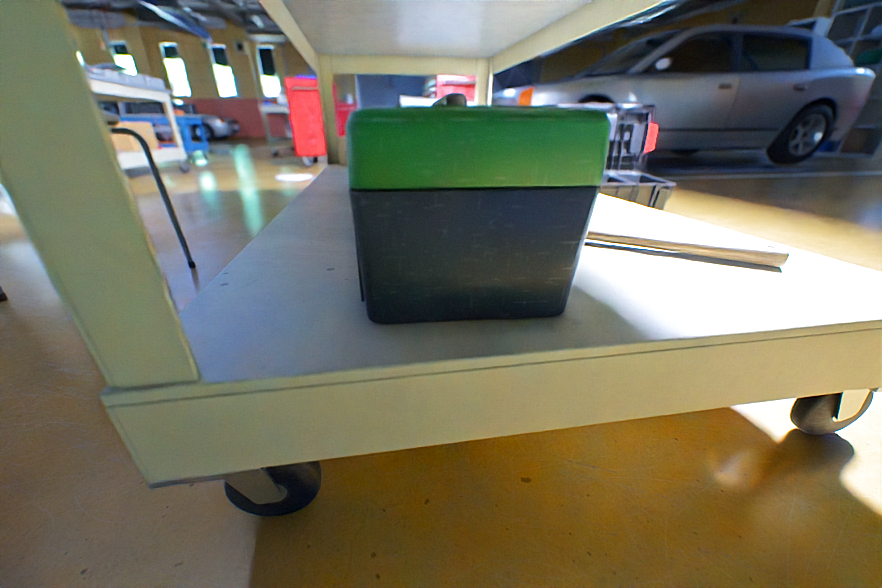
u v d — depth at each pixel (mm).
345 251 512
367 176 254
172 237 1409
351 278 420
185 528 382
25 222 189
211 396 253
